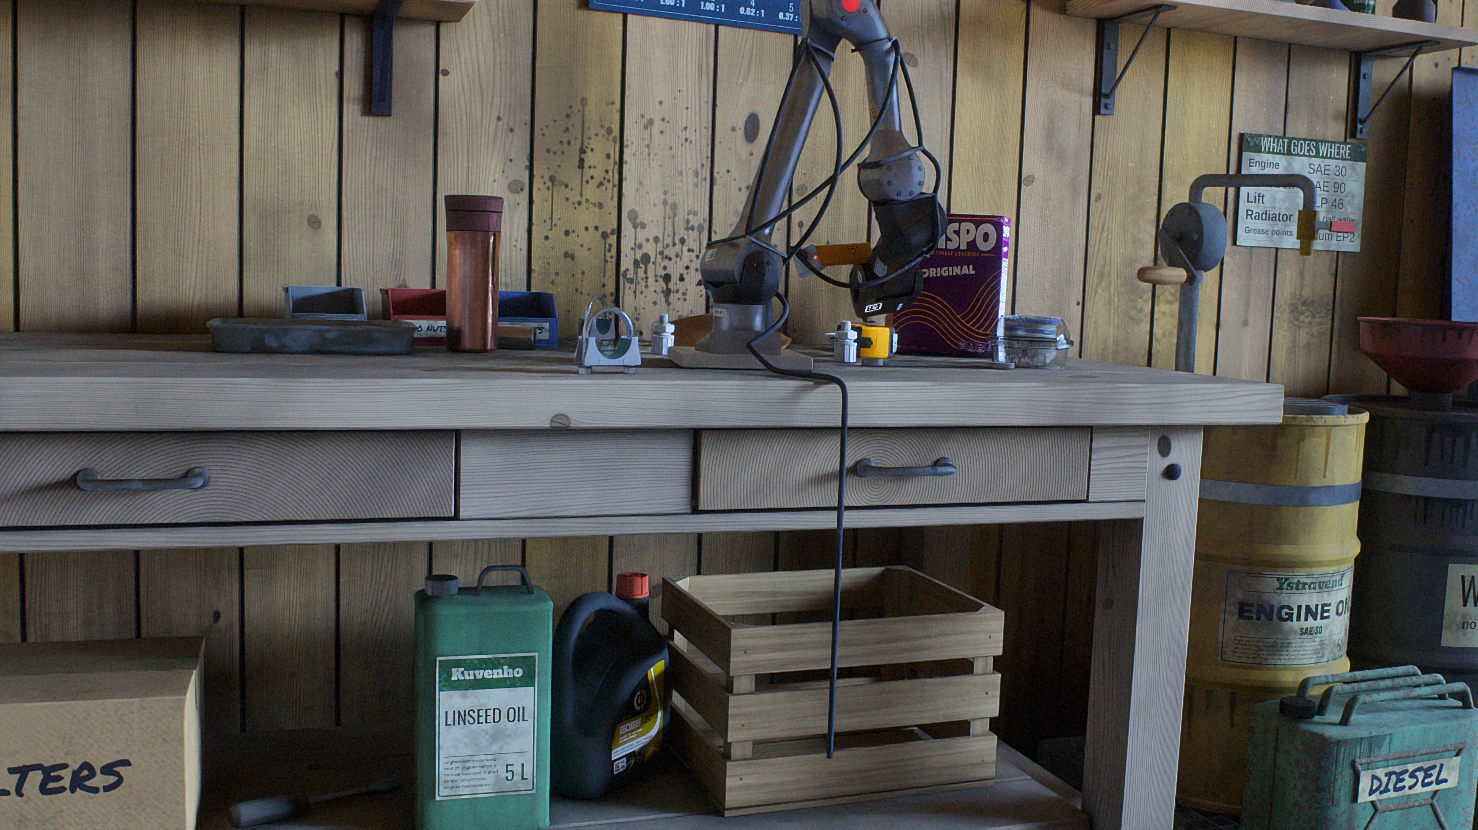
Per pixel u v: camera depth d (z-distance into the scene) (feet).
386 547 6.828
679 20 7.033
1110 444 5.419
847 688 5.847
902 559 7.636
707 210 7.194
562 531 4.719
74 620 6.377
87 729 4.914
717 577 6.616
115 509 4.218
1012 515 5.305
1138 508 5.497
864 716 5.891
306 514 4.413
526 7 6.771
